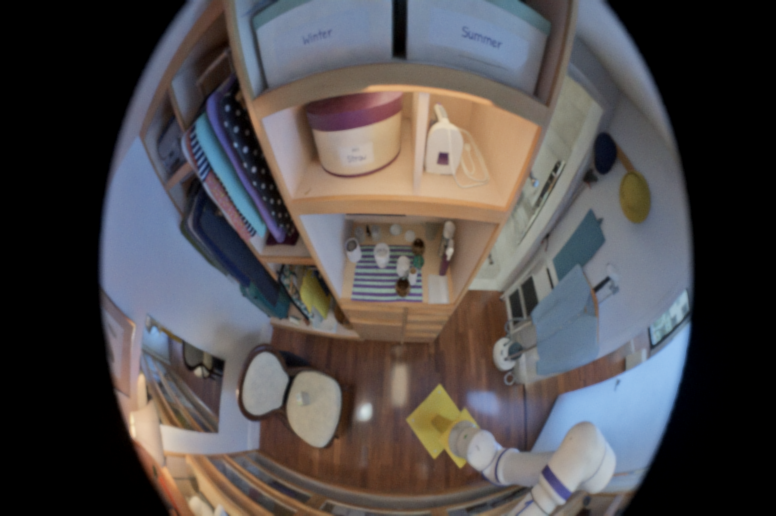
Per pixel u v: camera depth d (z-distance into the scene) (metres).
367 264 1.190
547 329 0.970
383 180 0.548
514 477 0.424
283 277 1.157
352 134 0.443
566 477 0.160
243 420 1.147
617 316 0.507
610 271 0.472
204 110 0.265
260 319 1.672
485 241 0.663
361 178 0.555
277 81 0.276
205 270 0.916
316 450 1.350
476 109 0.654
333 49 0.250
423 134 0.382
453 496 1.095
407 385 1.682
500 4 0.139
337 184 0.545
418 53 0.263
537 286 1.460
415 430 1.476
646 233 0.263
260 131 0.324
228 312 1.184
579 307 0.685
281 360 1.140
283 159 0.445
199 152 0.321
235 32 0.117
